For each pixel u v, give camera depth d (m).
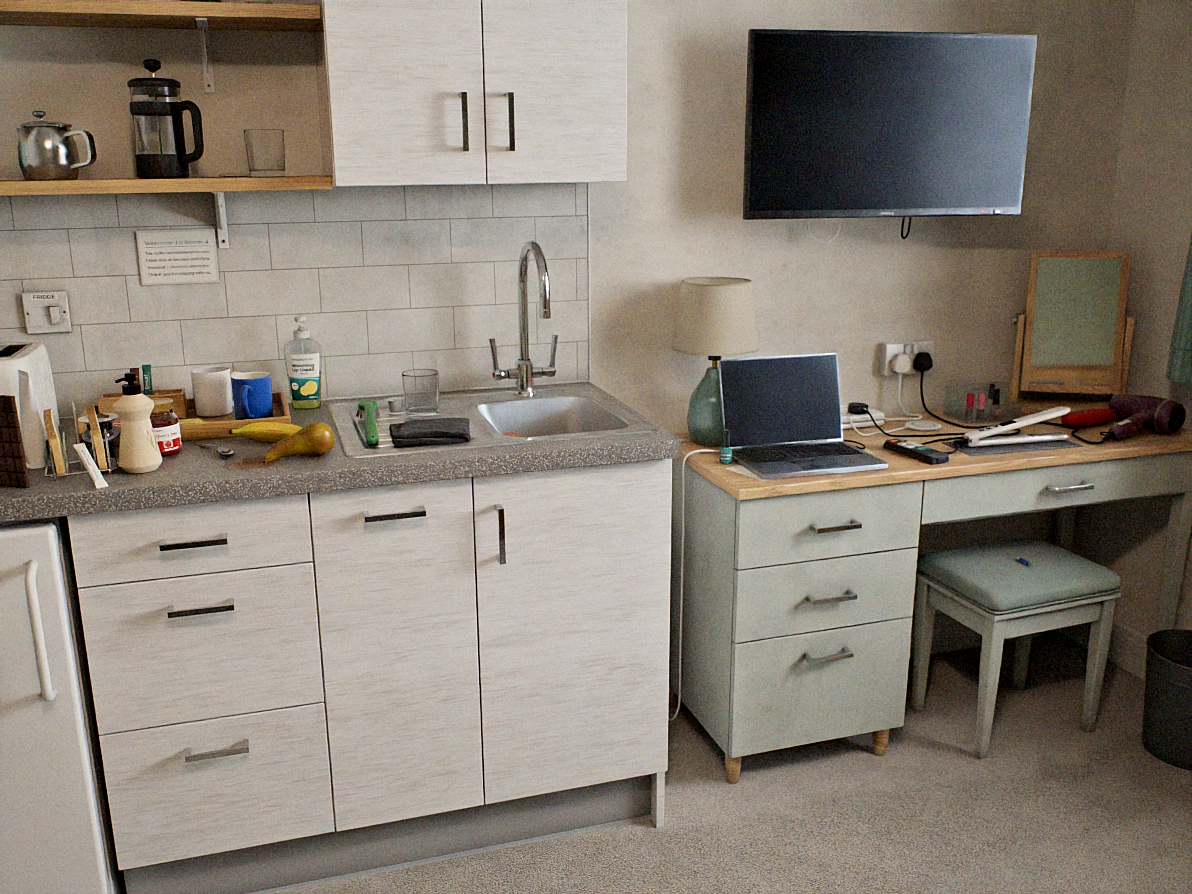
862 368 2.865
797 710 2.474
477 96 2.097
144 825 1.978
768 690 2.435
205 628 1.920
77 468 1.916
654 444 2.070
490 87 2.100
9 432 1.780
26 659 1.820
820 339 2.804
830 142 2.509
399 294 2.438
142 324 2.289
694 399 2.594
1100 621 2.639
